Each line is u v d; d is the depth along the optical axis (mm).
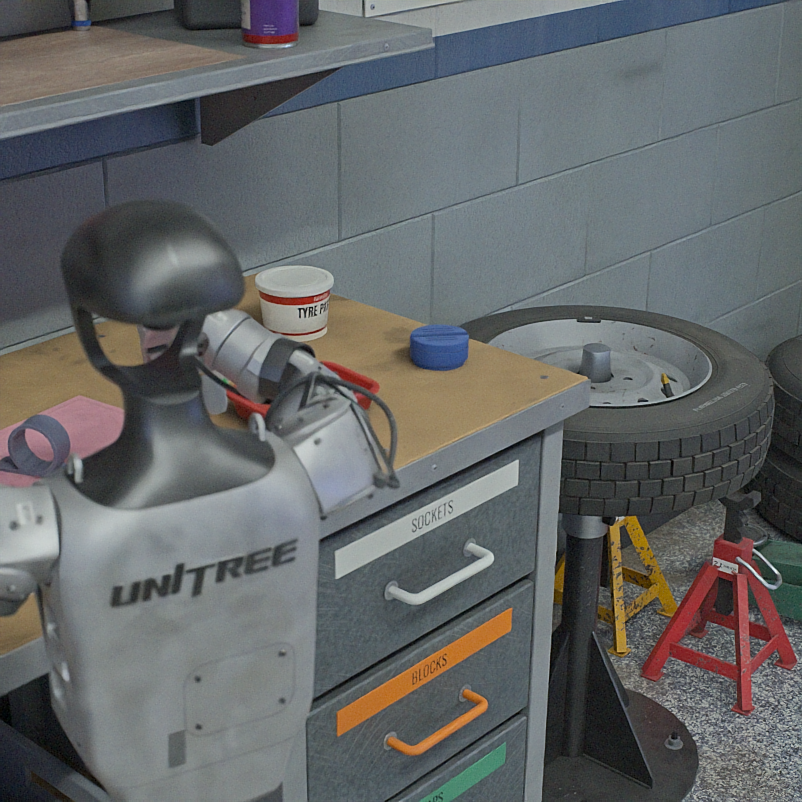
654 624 3118
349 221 2461
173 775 1213
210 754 1223
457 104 2574
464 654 1983
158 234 1069
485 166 2675
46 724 2176
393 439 1330
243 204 2281
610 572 3024
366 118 2422
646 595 3087
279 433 1244
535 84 2714
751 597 3143
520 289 2852
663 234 3164
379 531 1780
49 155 2002
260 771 1258
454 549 1903
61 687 1231
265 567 1172
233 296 1088
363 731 1870
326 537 1724
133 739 1179
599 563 2558
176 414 1136
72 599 1120
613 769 2661
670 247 3198
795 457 3340
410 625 1880
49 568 1132
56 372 1971
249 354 1439
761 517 3537
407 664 1898
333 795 1862
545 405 1916
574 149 2854
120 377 1153
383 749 1912
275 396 1433
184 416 1139
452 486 1863
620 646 3004
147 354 1606
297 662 1232
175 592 1139
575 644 2606
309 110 2329
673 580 3277
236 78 1734
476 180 2667
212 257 1077
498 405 1893
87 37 1878
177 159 2164
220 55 1783
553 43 2718
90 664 1141
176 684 1176
